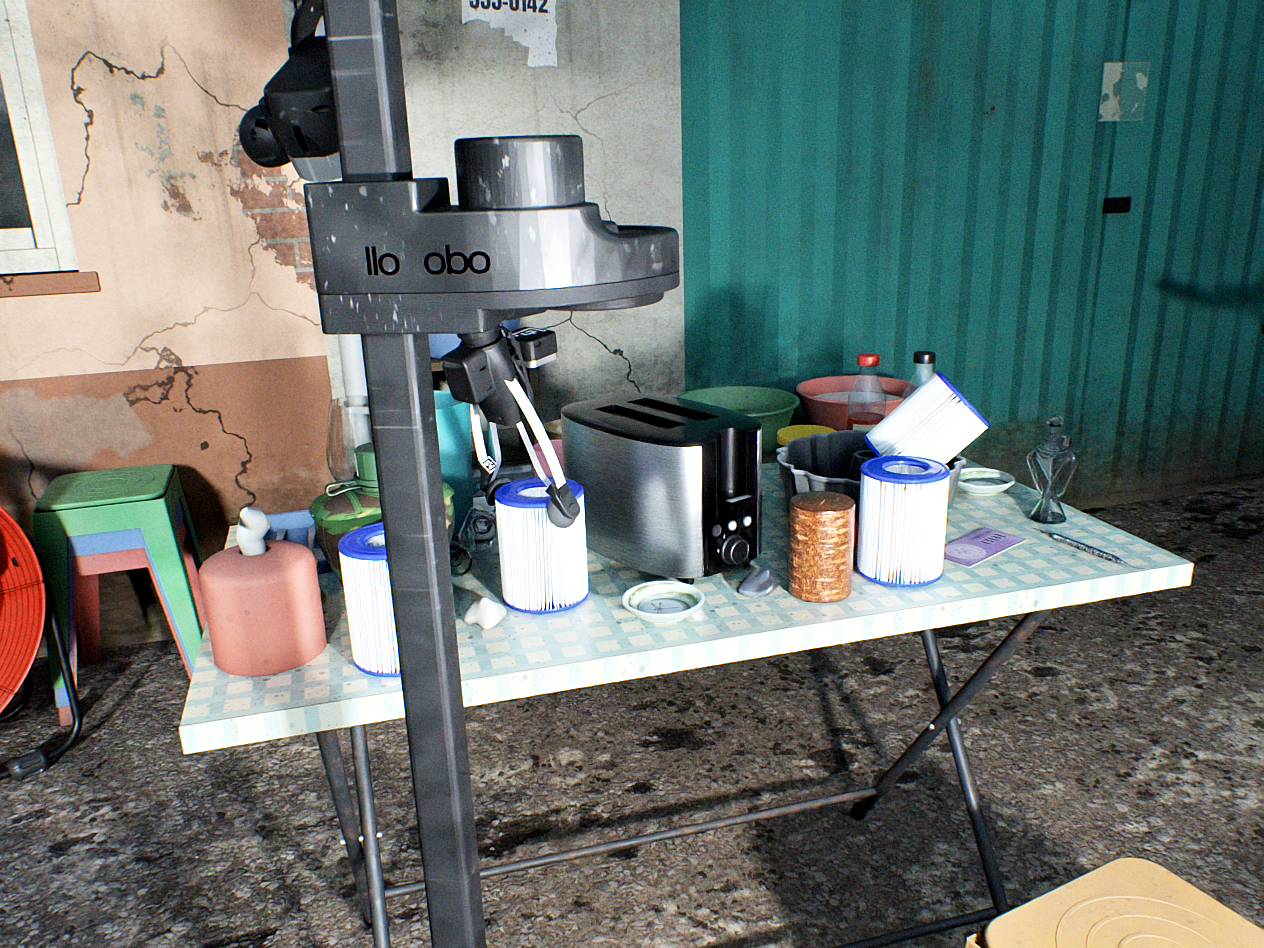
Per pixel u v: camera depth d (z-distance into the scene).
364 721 1.047
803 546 1.200
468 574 1.334
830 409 2.771
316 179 0.763
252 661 1.080
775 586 1.245
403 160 0.667
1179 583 1.302
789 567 1.235
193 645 2.440
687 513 1.233
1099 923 1.103
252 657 1.078
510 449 2.848
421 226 0.645
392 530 0.736
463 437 1.448
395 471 0.721
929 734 1.667
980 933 1.115
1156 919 1.107
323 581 1.327
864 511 1.260
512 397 1.103
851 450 1.589
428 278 0.656
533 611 1.209
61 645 2.236
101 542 2.332
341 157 0.656
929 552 1.242
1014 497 1.555
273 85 0.737
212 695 1.051
